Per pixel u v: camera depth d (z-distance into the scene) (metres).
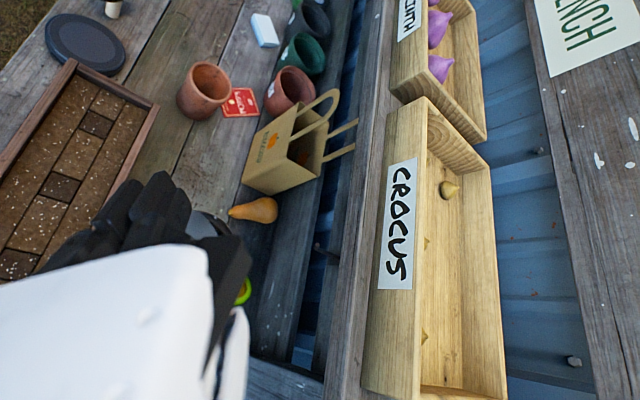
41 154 0.452
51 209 0.446
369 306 0.262
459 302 0.359
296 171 0.659
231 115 0.780
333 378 0.239
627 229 0.287
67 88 0.491
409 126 0.316
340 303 0.264
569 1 0.420
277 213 0.753
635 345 0.255
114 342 0.066
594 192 0.316
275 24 0.966
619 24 0.360
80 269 0.094
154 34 0.693
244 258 0.111
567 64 0.388
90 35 0.580
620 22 0.360
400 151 0.311
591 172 0.325
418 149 0.293
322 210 0.848
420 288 0.235
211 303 0.090
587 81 0.363
